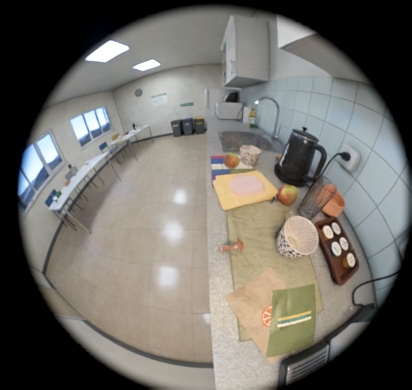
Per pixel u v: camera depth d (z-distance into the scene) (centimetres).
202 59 179.6
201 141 327.3
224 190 40.2
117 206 159.7
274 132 75.9
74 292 51.1
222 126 114.3
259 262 25.2
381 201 12.9
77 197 179.2
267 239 29.2
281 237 23.4
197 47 109.1
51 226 87.2
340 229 25.5
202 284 92.0
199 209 152.6
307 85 32.7
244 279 22.7
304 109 44.4
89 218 140.7
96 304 55.8
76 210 153.9
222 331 14.7
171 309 73.7
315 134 43.4
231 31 32.1
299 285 19.5
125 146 389.7
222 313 17.7
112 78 124.3
